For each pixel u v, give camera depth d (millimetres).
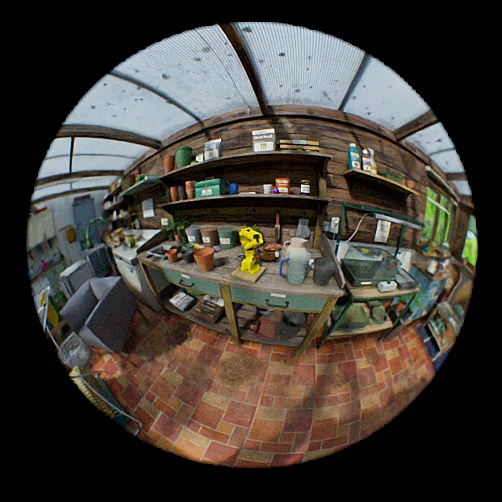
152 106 375
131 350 603
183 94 388
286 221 1051
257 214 1095
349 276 714
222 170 1018
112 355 403
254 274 657
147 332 904
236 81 361
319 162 746
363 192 756
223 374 674
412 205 551
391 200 662
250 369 736
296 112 624
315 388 476
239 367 753
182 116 670
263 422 252
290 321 958
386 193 664
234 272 676
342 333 724
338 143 665
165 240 1267
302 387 516
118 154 786
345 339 856
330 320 888
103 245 1342
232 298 692
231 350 922
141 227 1649
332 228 914
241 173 991
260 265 777
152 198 1355
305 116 635
